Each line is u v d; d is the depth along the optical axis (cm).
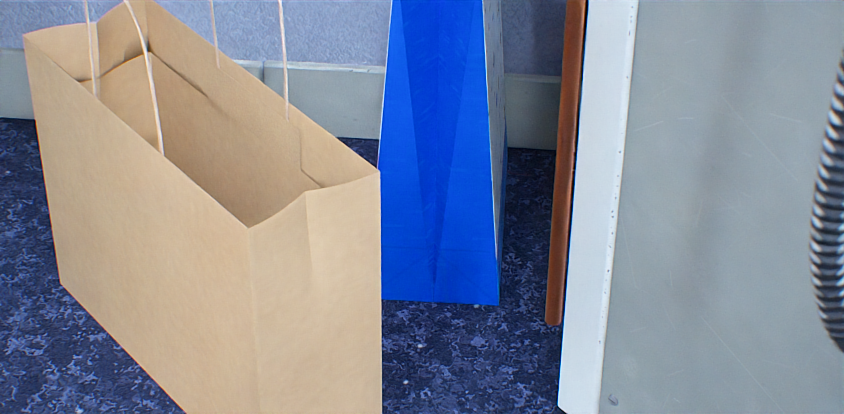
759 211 101.6
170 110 141.1
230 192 137.6
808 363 103.3
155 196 121.7
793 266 101.1
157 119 116.7
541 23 155.9
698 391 113.1
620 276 115.0
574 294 119.6
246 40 160.4
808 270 100.2
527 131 161.9
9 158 161.9
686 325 111.4
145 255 127.7
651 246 111.1
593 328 119.4
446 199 137.8
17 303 144.2
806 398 104.7
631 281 114.3
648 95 105.6
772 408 107.7
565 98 106.1
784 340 104.3
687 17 100.1
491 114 135.8
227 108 131.6
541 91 159.0
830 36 91.8
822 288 73.2
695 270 108.5
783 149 97.9
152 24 137.6
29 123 166.8
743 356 108.0
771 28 95.0
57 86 129.5
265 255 113.5
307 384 122.8
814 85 94.1
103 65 136.3
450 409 133.5
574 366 123.1
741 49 97.5
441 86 134.2
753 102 98.4
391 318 142.6
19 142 164.1
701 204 105.5
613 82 107.3
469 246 140.4
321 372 123.2
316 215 116.0
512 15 155.7
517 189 157.8
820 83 93.7
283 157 126.9
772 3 94.2
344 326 122.3
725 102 100.3
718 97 100.6
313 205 115.4
